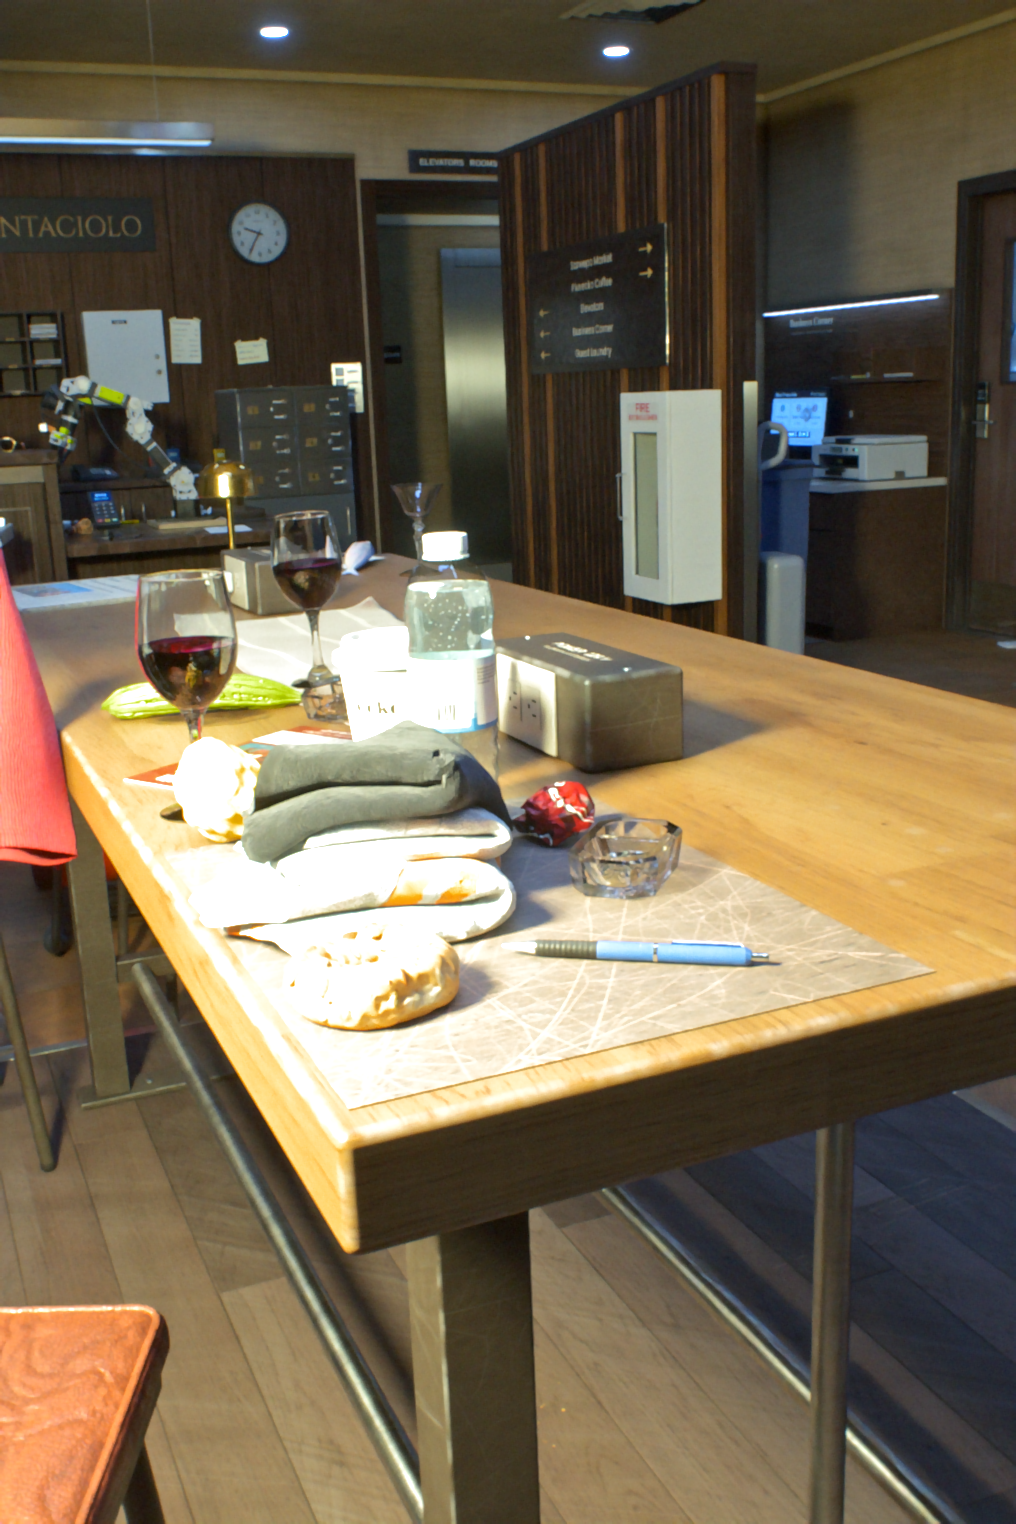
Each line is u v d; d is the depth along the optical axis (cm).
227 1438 176.3
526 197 548.3
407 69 695.8
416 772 83.8
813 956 77.4
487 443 1044.8
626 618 193.3
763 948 78.7
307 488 690.5
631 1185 229.3
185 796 99.1
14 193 652.0
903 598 706.7
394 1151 61.6
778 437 524.3
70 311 672.2
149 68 662.3
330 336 722.9
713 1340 190.9
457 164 731.0
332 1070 66.5
